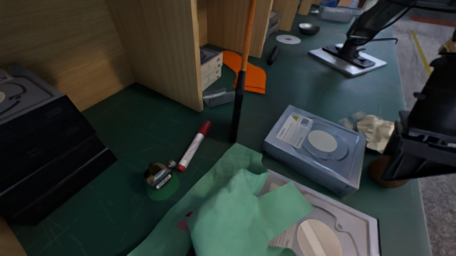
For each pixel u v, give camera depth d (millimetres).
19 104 215
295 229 236
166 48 374
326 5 1281
